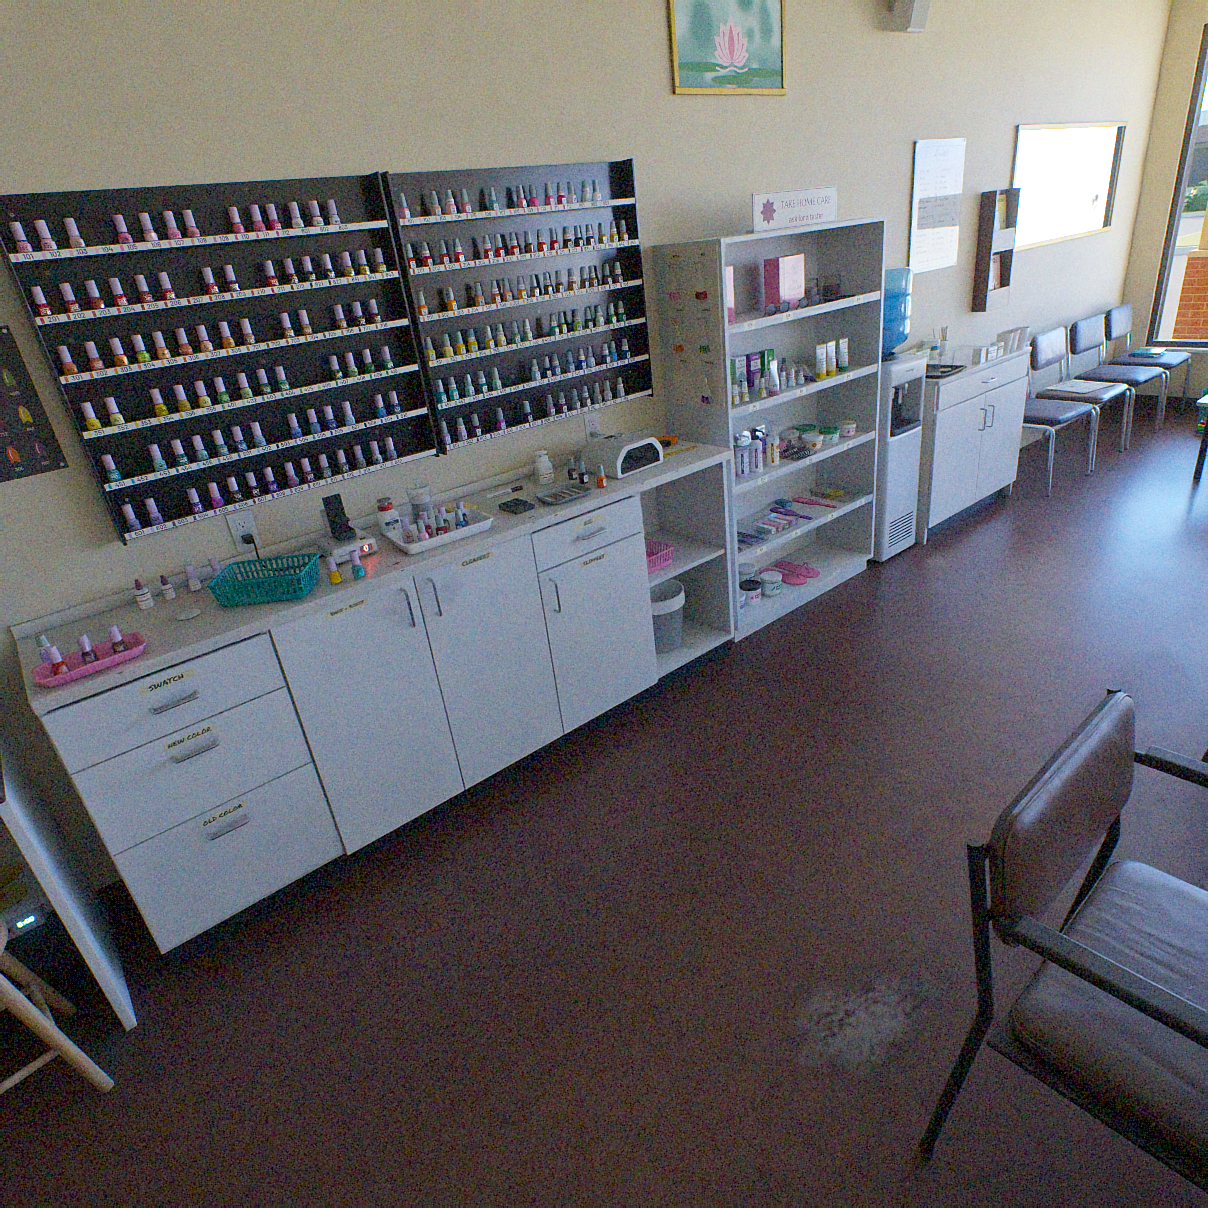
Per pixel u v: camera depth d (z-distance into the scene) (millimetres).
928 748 2528
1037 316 4945
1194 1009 962
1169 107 5139
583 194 2562
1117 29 4603
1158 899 1377
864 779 2427
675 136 2787
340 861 2301
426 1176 1520
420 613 2166
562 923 2047
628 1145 1530
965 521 4240
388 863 2327
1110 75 4700
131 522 1976
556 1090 1645
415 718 2251
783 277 3052
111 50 1744
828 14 3099
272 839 2069
